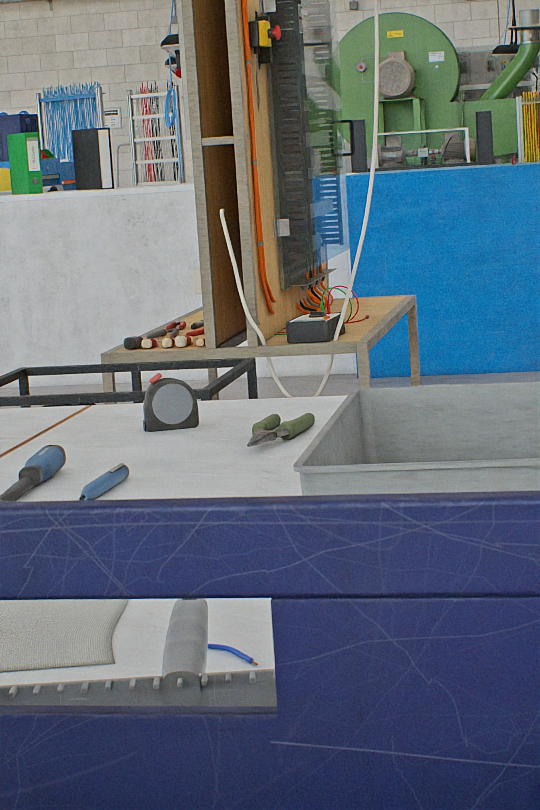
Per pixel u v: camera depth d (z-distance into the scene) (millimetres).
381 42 14196
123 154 20632
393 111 14263
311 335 4941
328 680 500
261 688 929
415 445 1647
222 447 1917
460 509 484
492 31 19676
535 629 485
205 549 502
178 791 515
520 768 492
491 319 8643
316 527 494
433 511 486
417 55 14161
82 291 9196
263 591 500
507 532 483
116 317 9185
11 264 9241
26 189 9267
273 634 501
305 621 499
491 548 484
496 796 495
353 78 14279
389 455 1652
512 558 483
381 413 1649
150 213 9068
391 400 1646
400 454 1650
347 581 494
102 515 507
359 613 495
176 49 12661
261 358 9082
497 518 483
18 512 512
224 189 5189
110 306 9181
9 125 11696
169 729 513
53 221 9165
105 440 2016
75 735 519
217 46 5167
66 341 9253
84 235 9147
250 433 1998
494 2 19624
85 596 512
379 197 8648
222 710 513
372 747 500
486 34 19693
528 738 490
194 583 504
